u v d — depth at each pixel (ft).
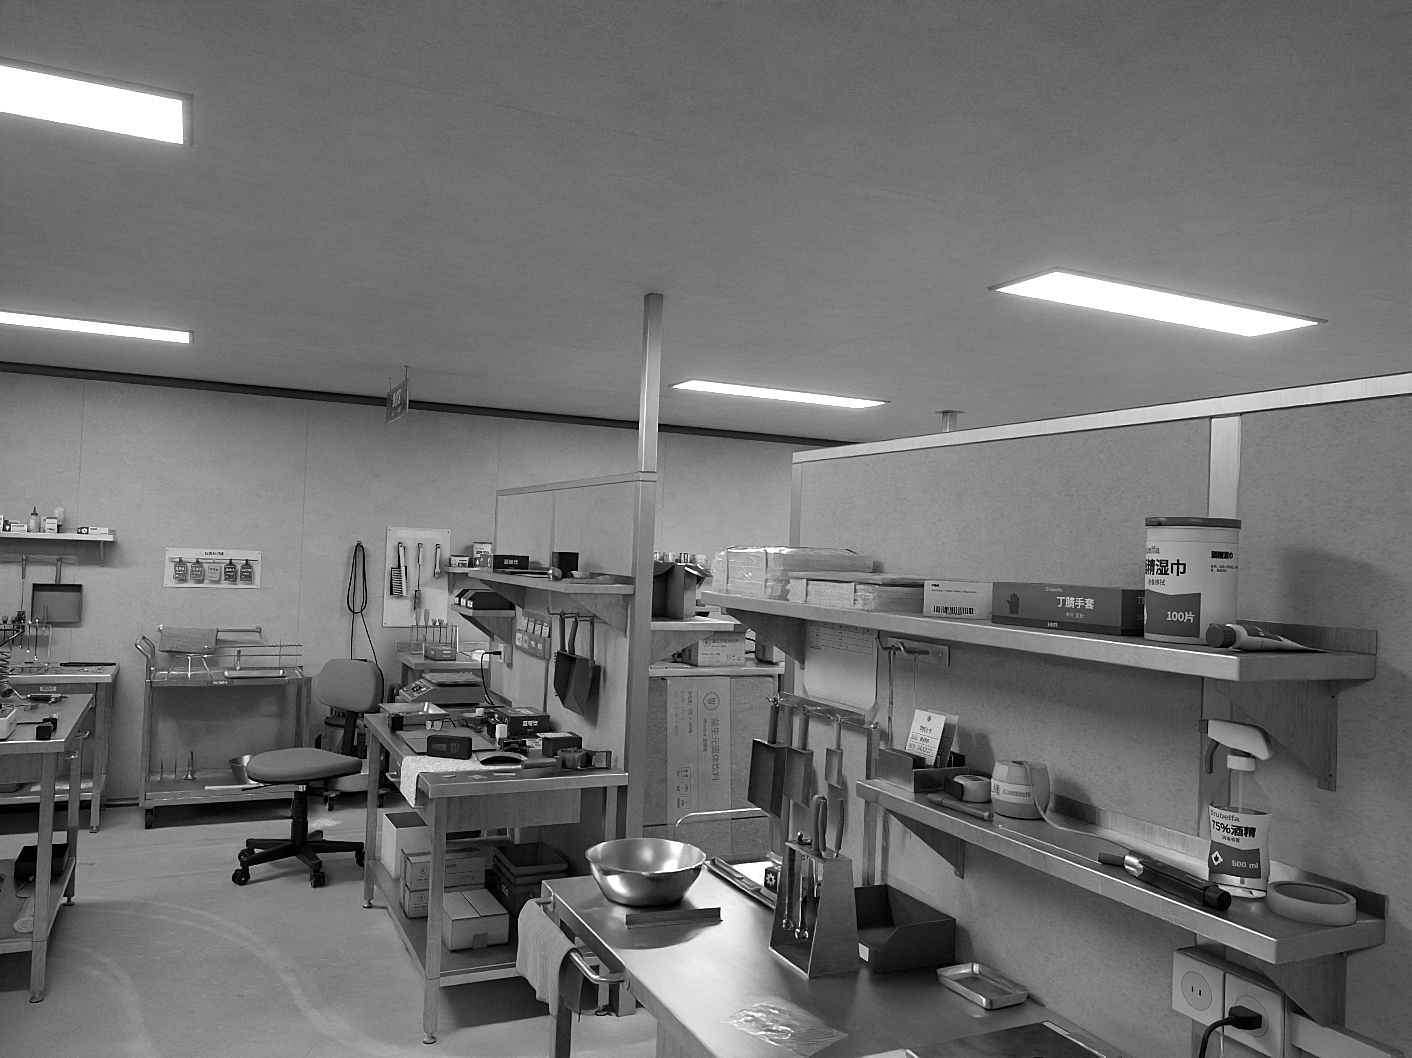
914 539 7.202
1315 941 4.091
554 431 23.112
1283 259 9.559
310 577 20.950
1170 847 5.215
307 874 15.987
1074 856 5.021
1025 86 6.294
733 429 24.591
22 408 18.884
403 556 21.588
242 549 20.422
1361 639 4.412
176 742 19.922
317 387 20.342
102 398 19.418
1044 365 15.125
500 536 16.935
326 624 21.076
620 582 12.067
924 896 6.932
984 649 6.518
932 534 7.029
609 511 12.530
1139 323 12.289
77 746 14.319
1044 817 5.597
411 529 21.761
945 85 6.323
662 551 24.203
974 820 5.640
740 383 17.828
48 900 11.433
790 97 6.575
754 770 8.377
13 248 10.933
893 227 9.081
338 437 21.185
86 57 6.406
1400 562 4.297
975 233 9.157
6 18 5.951
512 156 7.767
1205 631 4.489
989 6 5.404
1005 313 12.058
